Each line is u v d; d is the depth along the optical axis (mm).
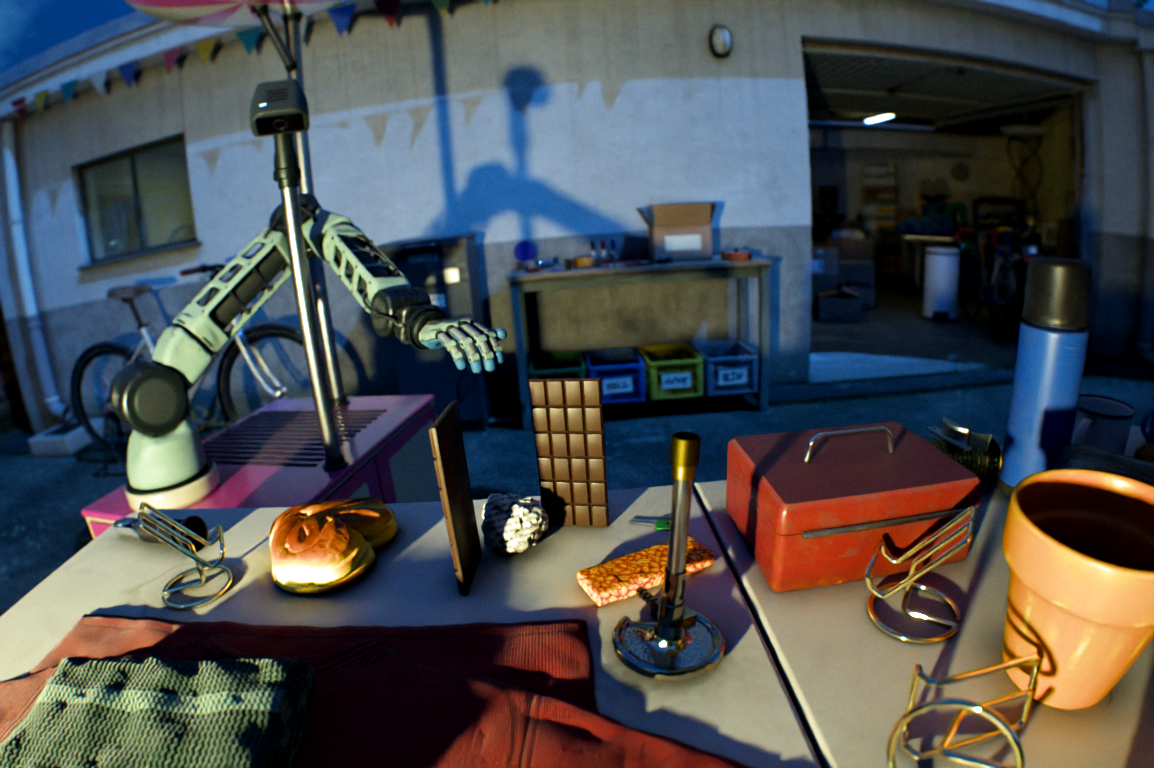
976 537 474
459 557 475
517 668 389
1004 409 2624
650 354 3340
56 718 263
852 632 388
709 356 3265
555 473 576
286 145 901
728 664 378
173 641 414
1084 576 233
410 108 2931
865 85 3811
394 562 545
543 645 409
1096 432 529
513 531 532
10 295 3182
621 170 3039
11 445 3375
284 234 1067
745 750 304
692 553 498
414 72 2872
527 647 409
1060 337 453
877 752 282
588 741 318
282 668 330
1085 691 252
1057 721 260
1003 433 2341
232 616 460
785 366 3361
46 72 2547
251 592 497
